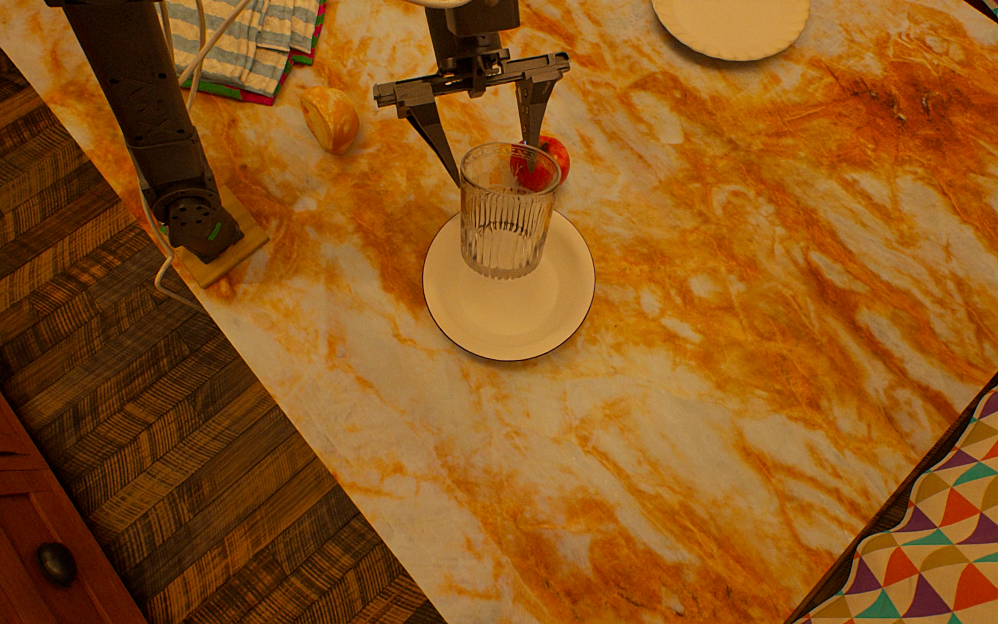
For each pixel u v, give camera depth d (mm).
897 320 622
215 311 617
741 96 707
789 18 722
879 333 618
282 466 1326
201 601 1240
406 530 554
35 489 1138
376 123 690
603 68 717
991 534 459
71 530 1139
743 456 578
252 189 662
